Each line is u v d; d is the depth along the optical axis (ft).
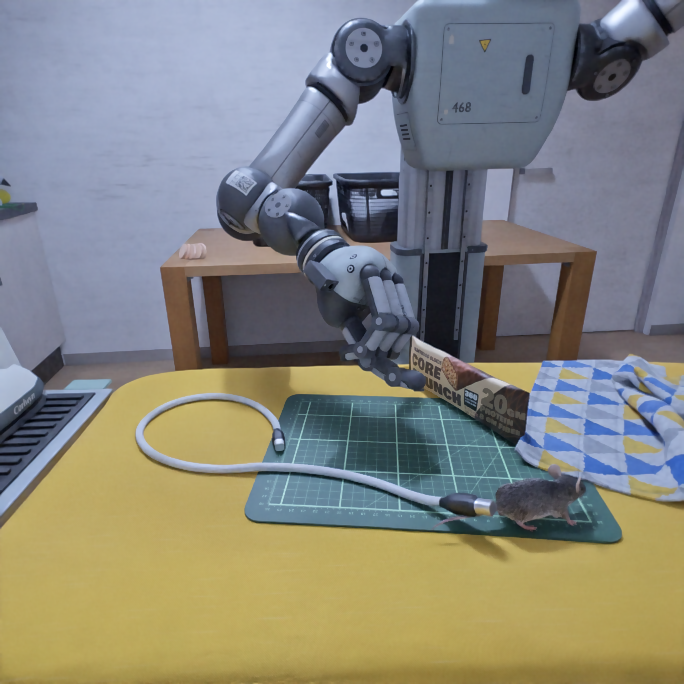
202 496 1.434
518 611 1.068
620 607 1.079
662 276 10.087
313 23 7.886
